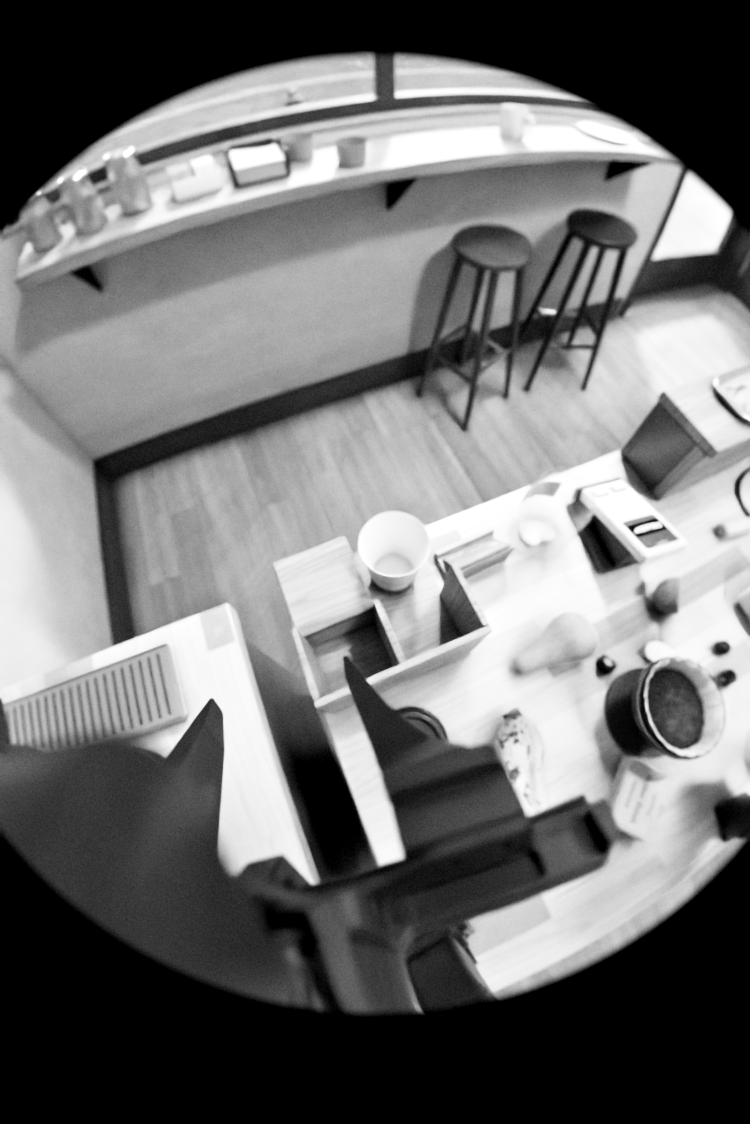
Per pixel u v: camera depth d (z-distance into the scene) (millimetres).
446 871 87
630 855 455
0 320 1101
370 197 1278
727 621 581
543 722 533
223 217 948
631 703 535
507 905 90
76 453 1588
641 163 1278
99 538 1553
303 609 527
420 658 449
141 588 1605
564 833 95
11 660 876
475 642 488
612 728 518
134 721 530
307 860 475
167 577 1623
